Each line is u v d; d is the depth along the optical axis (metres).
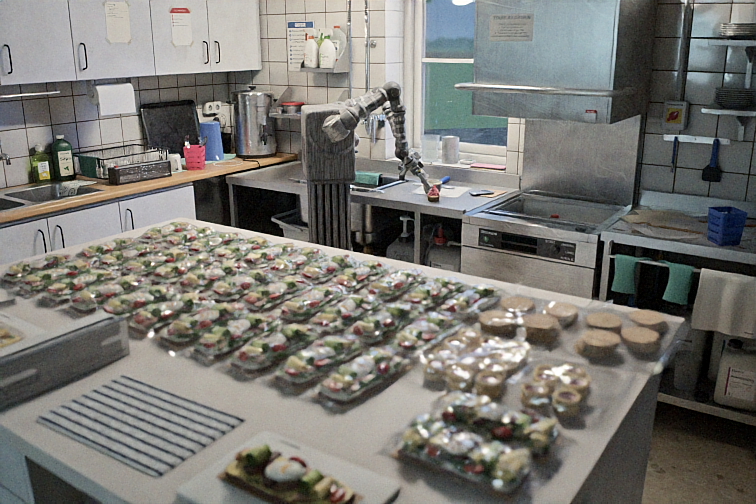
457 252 3.457
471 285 2.037
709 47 3.017
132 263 2.125
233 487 1.091
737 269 3.187
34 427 1.279
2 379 1.333
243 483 1.087
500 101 2.975
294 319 1.751
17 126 3.560
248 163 4.222
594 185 3.424
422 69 4.163
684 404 2.864
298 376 1.434
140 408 1.344
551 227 2.945
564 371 1.426
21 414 1.324
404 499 1.081
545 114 2.875
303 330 1.619
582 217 3.501
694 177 3.194
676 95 3.112
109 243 2.328
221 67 4.220
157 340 1.660
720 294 2.570
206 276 2.023
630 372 1.494
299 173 4.161
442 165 3.954
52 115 3.715
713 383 2.988
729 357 2.744
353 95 4.180
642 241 2.748
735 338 2.902
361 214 3.683
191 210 3.895
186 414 1.323
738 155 3.061
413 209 3.331
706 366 3.148
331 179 3.278
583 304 1.885
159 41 3.807
